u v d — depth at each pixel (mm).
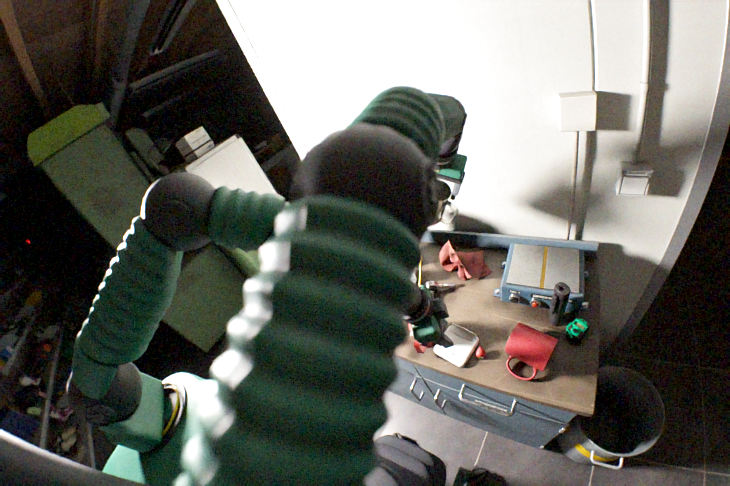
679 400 721
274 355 87
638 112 389
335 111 822
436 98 244
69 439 1118
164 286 254
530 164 620
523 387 496
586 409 404
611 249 634
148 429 280
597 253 670
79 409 219
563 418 500
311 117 890
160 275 248
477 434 1053
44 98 1420
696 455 538
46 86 1521
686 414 666
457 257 752
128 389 271
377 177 124
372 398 97
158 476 249
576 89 444
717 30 215
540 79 473
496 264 785
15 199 2602
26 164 2092
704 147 342
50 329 1961
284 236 115
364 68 665
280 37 703
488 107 579
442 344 532
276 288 98
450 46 521
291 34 680
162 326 2830
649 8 261
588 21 347
